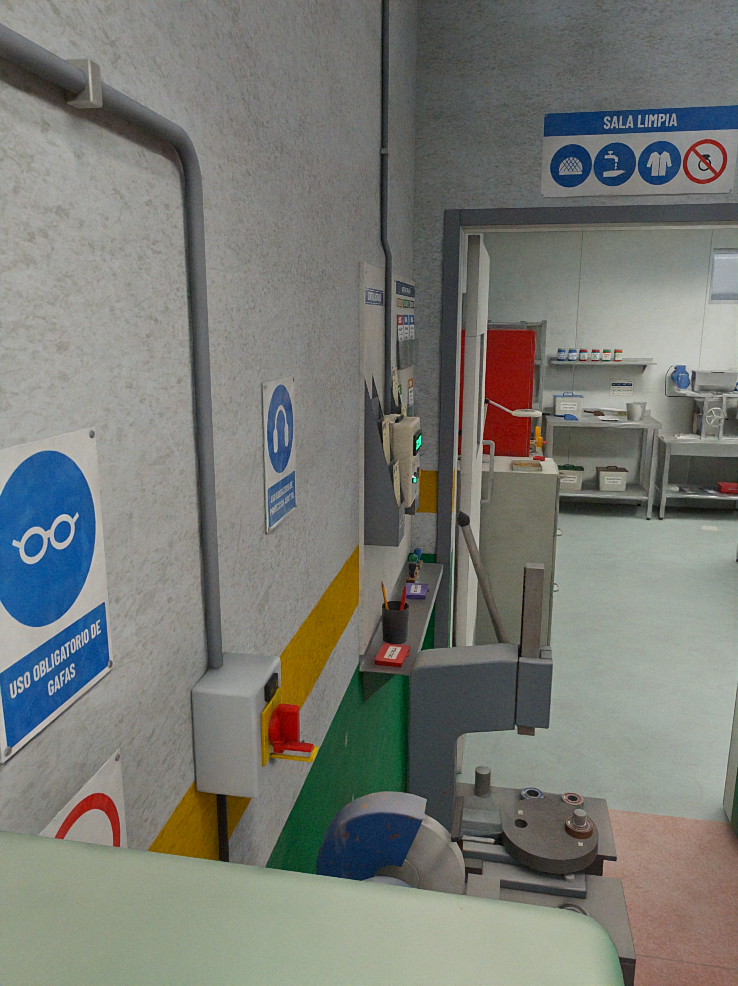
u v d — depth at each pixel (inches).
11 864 13.54
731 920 92.45
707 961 86.54
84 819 24.66
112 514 25.85
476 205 94.57
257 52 37.74
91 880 13.16
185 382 31.16
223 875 13.29
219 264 34.15
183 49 29.60
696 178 89.31
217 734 33.08
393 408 78.45
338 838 43.01
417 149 94.41
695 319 280.89
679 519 277.74
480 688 54.90
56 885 13.04
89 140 23.46
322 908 12.55
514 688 54.45
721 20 85.47
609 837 61.04
